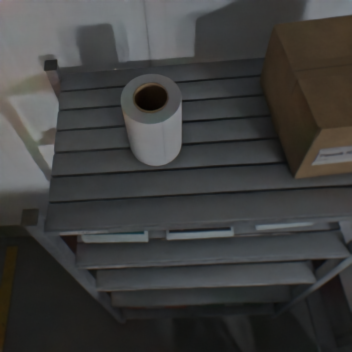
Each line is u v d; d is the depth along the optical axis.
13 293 2.478
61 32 1.160
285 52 0.908
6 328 2.362
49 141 1.670
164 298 1.833
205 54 1.246
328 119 0.788
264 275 1.481
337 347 1.880
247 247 1.203
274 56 0.984
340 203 0.912
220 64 1.207
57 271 2.530
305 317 2.231
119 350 2.232
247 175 0.979
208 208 0.939
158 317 2.150
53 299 2.431
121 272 1.542
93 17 1.115
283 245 1.195
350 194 0.922
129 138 0.984
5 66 1.278
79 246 1.260
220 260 1.193
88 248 1.253
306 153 0.856
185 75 1.196
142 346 2.231
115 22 1.131
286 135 0.969
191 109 1.117
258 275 1.483
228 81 1.164
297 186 0.949
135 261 1.214
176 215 0.937
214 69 1.198
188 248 1.220
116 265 1.218
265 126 1.058
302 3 1.085
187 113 1.111
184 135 1.068
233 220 0.918
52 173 1.041
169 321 2.292
